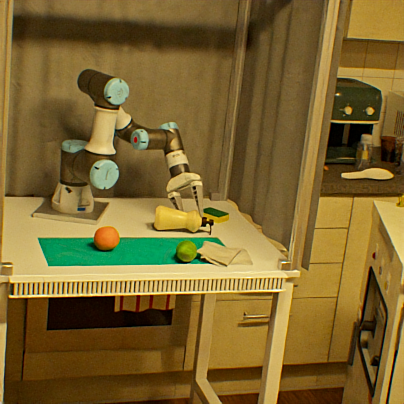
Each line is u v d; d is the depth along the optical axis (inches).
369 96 146.83
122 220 114.89
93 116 119.59
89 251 103.59
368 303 122.53
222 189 126.16
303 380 151.70
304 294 143.57
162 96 121.65
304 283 142.96
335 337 147.85
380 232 114.84
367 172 144.08
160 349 138.77
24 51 114.57
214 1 119.76
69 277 96.37
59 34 115.04
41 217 112.49
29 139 118.44
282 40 111.93
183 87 121.90
